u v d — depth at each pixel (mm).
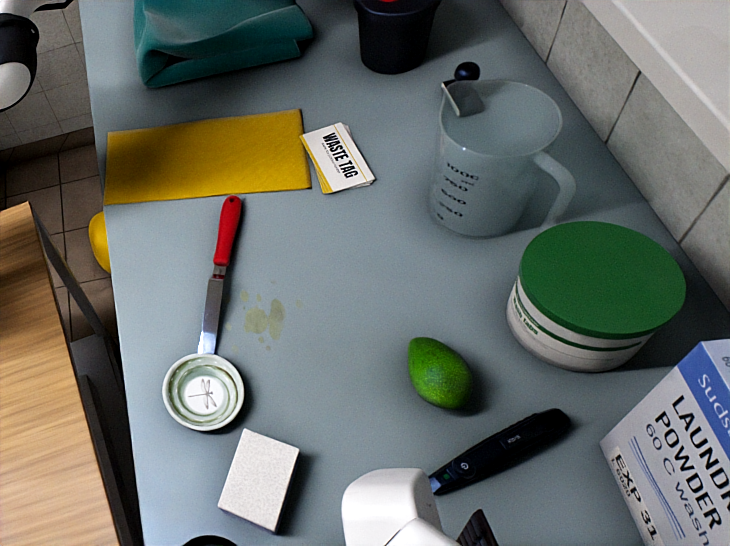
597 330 634
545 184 839
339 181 932
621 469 638
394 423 746
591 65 830
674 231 753
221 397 818
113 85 1200
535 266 685
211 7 1201
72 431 1041
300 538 715
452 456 710
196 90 1126
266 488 722
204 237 962
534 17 933
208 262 937
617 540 629
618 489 649
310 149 976
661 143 739
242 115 1063
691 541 544
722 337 689
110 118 1157
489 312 778
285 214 938
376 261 857
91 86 1218
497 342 757
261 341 848
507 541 656
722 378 471
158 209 1016
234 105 1080
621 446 630
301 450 763
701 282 723
